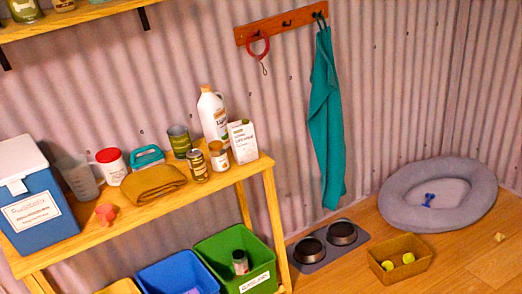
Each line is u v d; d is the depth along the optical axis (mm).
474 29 2714
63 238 1701
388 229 2867
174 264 2429
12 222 1565
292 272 2670
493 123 2916
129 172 1996
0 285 1992
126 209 1813
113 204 1842
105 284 2295
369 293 2517
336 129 2443
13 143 1630
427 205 2849
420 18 2560
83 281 2215
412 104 2899
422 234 2813
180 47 1898
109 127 1904
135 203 1806
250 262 2669
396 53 2600
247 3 1966
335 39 2301
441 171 3048
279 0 2042
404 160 3131
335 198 2750
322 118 2394
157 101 1964
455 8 2652
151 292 2439
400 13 2461
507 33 2562
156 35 1823
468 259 2640
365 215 2976
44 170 1531
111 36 1741
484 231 2792
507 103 2772
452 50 2846
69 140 1844
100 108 1846
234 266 2538
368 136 2811
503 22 2541
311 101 2328
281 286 2529
